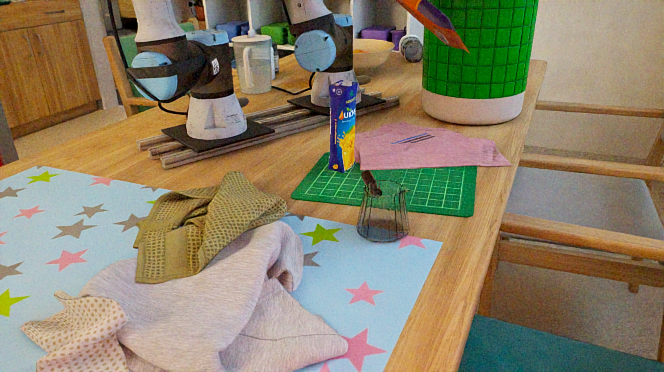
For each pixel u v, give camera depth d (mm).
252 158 1020
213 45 995
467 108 1142
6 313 595
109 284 572
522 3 1051
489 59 1086
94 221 795
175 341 503
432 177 908
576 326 1659
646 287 1836
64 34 3681
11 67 3363
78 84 3850
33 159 1047
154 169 982
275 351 506
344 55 1213
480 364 908
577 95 2673
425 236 729
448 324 558
